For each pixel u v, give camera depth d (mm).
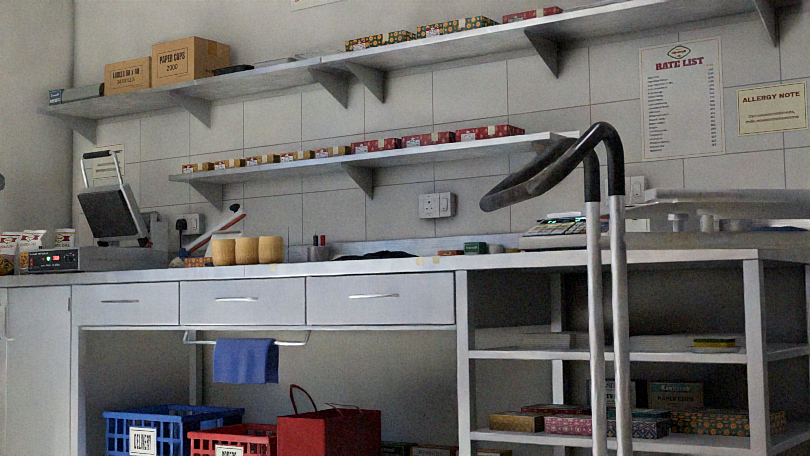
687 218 1951
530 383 3508
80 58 4870
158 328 3614
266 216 4182
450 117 3731
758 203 1771
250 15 4296
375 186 3896
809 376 2972
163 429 3701
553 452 3448
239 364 3359
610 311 3365
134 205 4185
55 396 3862
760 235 1857
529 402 3506
